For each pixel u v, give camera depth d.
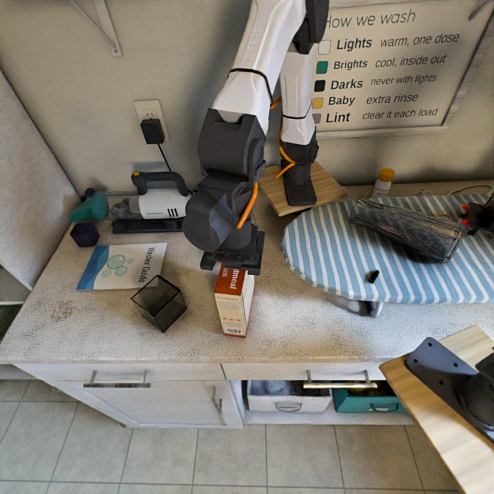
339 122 0.791
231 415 1.016
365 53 0.669
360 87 0.724
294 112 0.559
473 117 0.783
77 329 0.662
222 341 0.619
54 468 1.235
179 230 0.845
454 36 0.641
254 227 0.502
